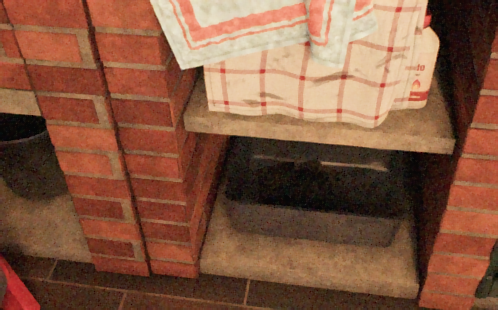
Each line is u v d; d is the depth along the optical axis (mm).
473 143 1022
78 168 1222
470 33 1060
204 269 1444
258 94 886
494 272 1250
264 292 1415
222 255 1424
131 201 1281
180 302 1401
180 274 1442
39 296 1424
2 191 1615
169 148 1152
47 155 1471
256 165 1643
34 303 1375
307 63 830
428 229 1314
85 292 1428
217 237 1465
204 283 1438
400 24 771
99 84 1056
